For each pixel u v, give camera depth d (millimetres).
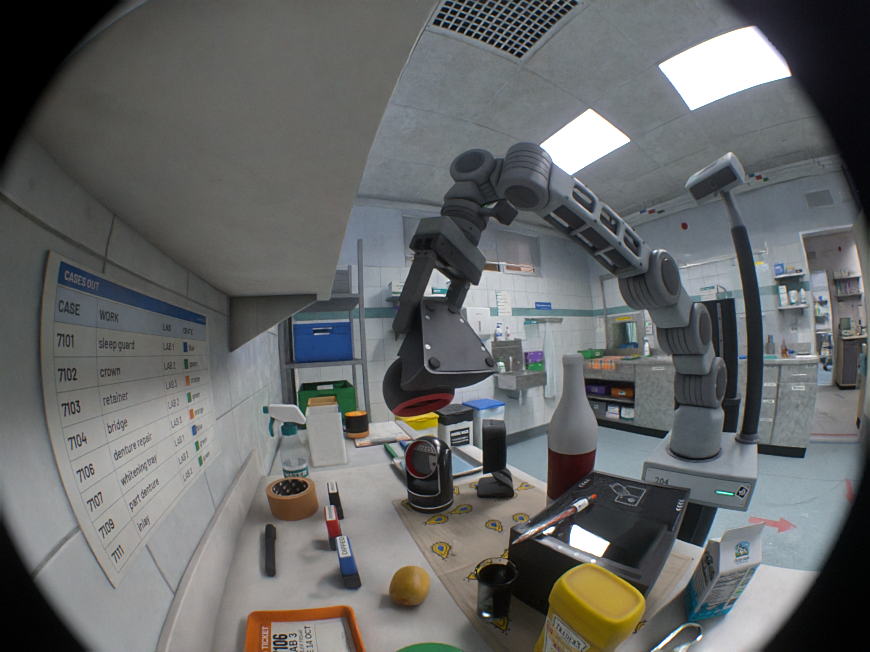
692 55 396
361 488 562
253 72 70
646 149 1485
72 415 79
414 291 326
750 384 357
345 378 2463
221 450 383
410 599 228
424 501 449
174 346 264
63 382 74
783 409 923
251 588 227
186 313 301
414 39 71
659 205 2151
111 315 138
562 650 98
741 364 1404
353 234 2525
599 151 1677
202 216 186
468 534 381
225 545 271
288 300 562
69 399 78
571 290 3597
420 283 327
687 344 385
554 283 3466
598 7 428
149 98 51
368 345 2551
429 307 322
